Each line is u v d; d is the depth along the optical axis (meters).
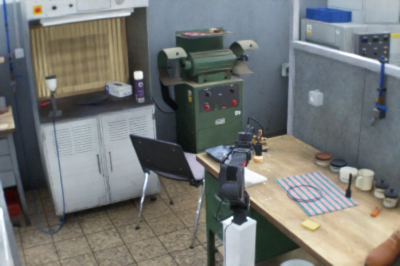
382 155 2.182
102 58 3.807
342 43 4.179
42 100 3.664
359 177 2.098
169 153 3.003
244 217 1.882
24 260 2.978
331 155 2.409
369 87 2.181
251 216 2.246
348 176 2.187
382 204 1.984
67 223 3.468
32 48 3.492
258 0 4.460
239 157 1.757
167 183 4.114
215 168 2.420
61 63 3.654
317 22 4.447
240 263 1.920
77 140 3.299
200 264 2.970
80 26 3.634
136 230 3.380
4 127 3.101
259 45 4.635
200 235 3.305
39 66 3.566
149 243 3.215
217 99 3.930
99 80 3.861
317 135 2.652
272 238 2.368
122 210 3.666
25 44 3.389
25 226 3.410
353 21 4.406
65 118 3.190
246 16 4.458
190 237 3.283
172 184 4.093
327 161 2.380
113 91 3.703
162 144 2.971
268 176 2.311
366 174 2.168
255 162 2.471
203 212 3.618
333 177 2.270
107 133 3.392
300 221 1.893
